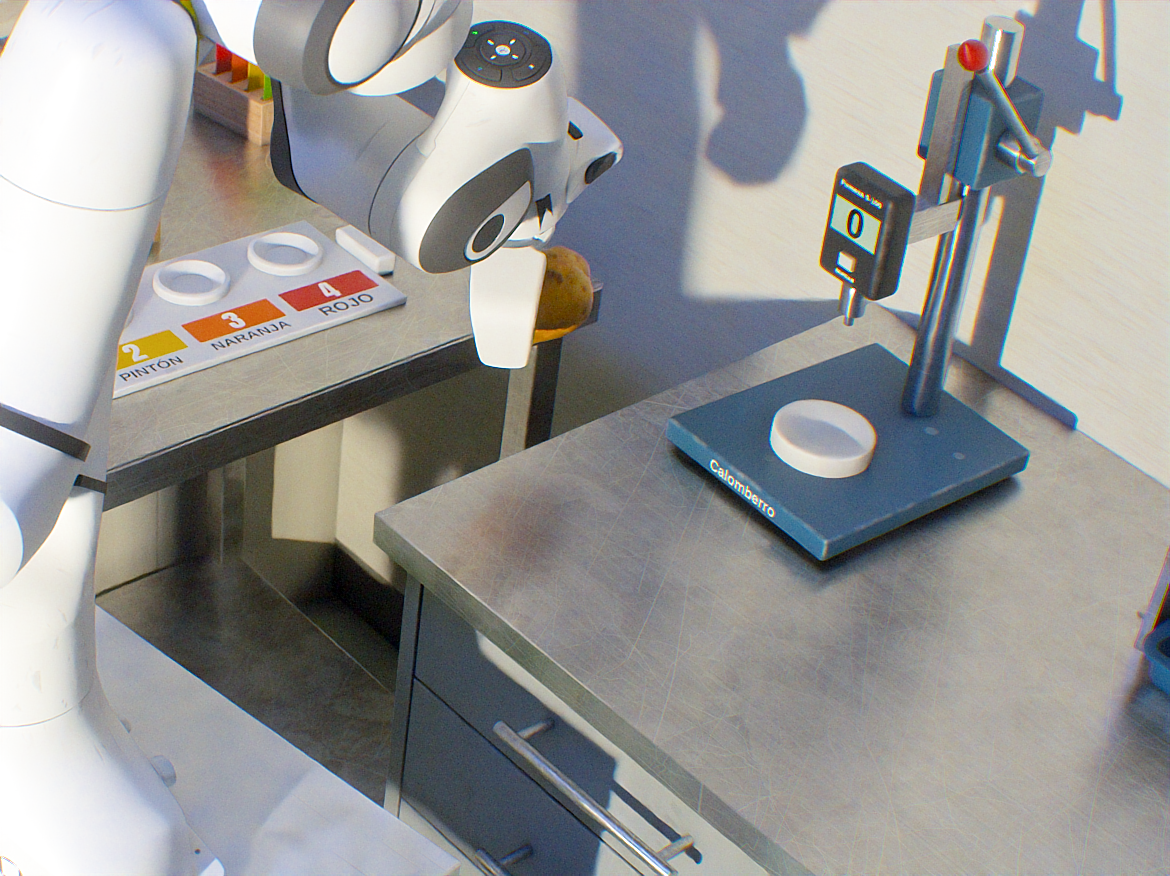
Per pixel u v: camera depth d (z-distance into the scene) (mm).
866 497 1675
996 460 1729
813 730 1484
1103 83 1678
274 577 2930
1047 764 1461
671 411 1813
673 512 1693
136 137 1062
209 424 1780
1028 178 1782
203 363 1843
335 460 2883
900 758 1463
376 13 1044
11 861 1332
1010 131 1540
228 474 2657
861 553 1660
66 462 1163
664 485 1723
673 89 2123
